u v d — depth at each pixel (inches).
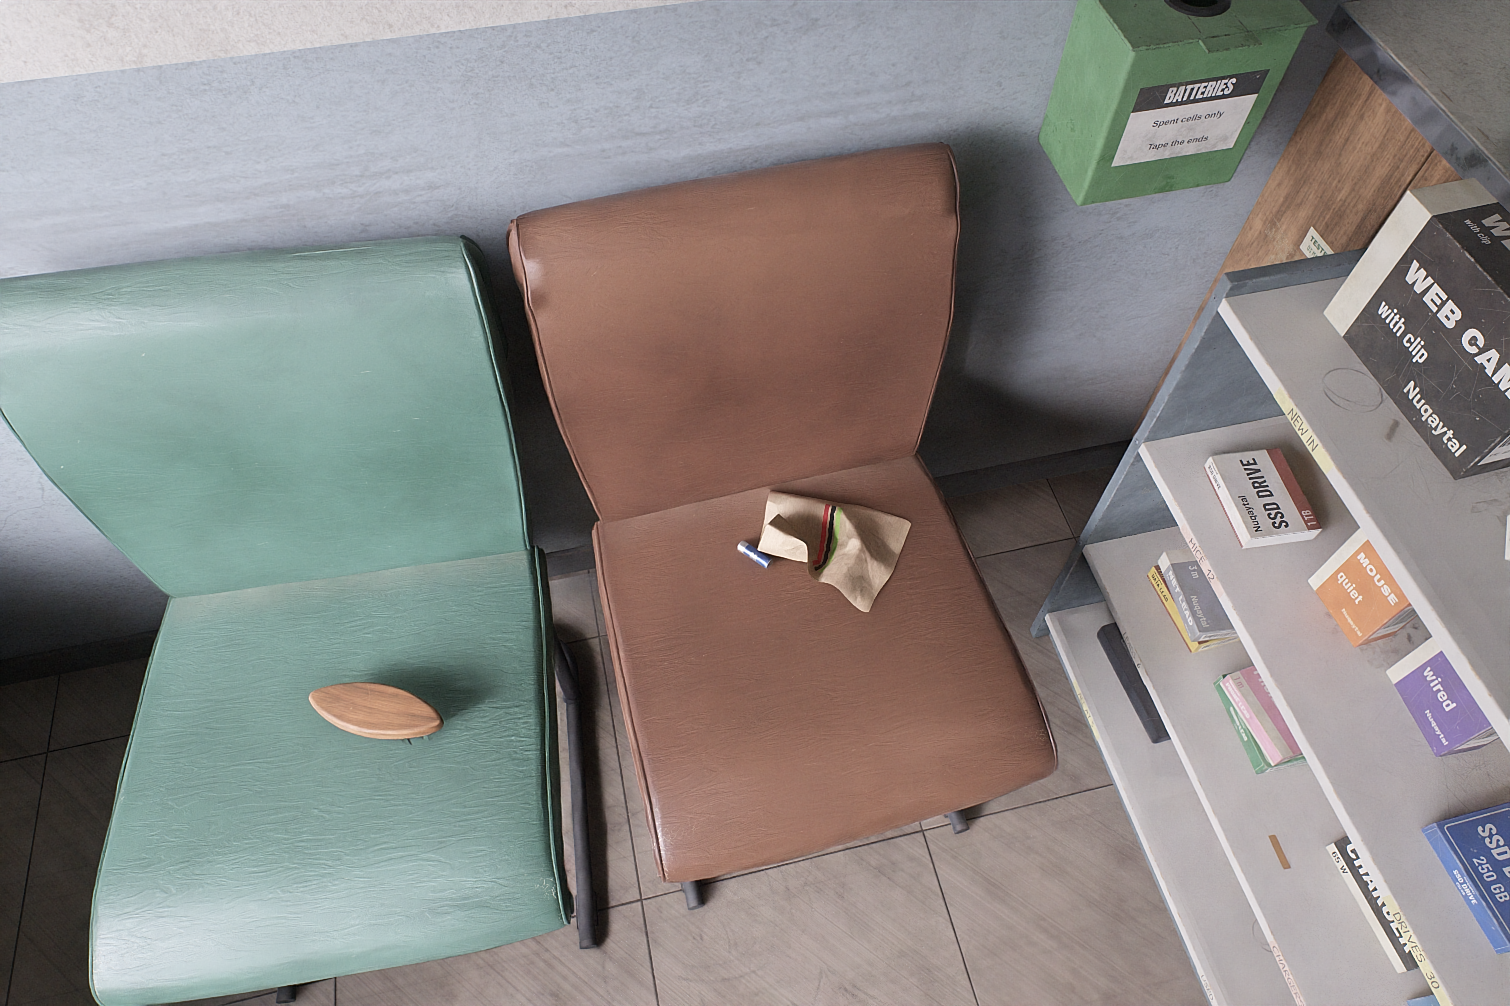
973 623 49.41
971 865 61.54
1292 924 47.75
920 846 62.14
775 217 42.75
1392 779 41.21
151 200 40.97
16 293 38.82
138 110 37.82
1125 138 43.56
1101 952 58.97
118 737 65.42
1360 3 46.66
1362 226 49.50
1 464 51.12
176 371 40.57
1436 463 37.30
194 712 46.80
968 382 65.00
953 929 59.62
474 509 48.98
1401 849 39.69
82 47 35.55
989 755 46.38
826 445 53.12
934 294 47.29
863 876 61.13
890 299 46.66
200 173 40.48
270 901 41.91
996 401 67.60
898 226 44.35
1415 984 46.43
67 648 65.71
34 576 59.11
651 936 59.13
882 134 46.81
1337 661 44.03
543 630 49.71
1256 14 40.89
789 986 57.77
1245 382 47.90
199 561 48.52
